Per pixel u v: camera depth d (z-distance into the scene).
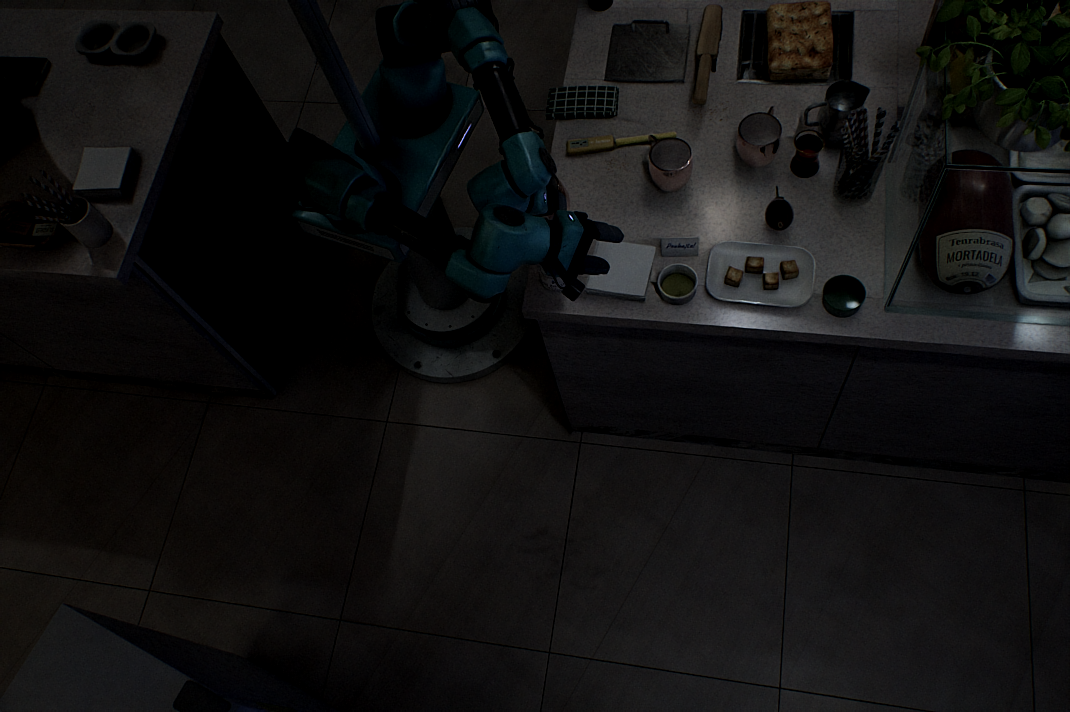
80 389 3.107
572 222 1.431
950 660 2.378
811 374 2.129
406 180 2.228
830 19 2.098
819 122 1.985
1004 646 2.372
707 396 2.348
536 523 2.686
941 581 2.458
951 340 1.787
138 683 1.796
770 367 2.130
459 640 2.584
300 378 2.999
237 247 2.675
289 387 2.991
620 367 2.271
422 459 2.821
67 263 2.187
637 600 2.555
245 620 2.698
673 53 2.163
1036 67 1.321
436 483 2.782
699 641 2.487
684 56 2.155
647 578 2.575
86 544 2.872
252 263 2.767
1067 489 2.505
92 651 1.836
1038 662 2.345
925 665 2.382
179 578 2.781
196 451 2.947
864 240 1.902
